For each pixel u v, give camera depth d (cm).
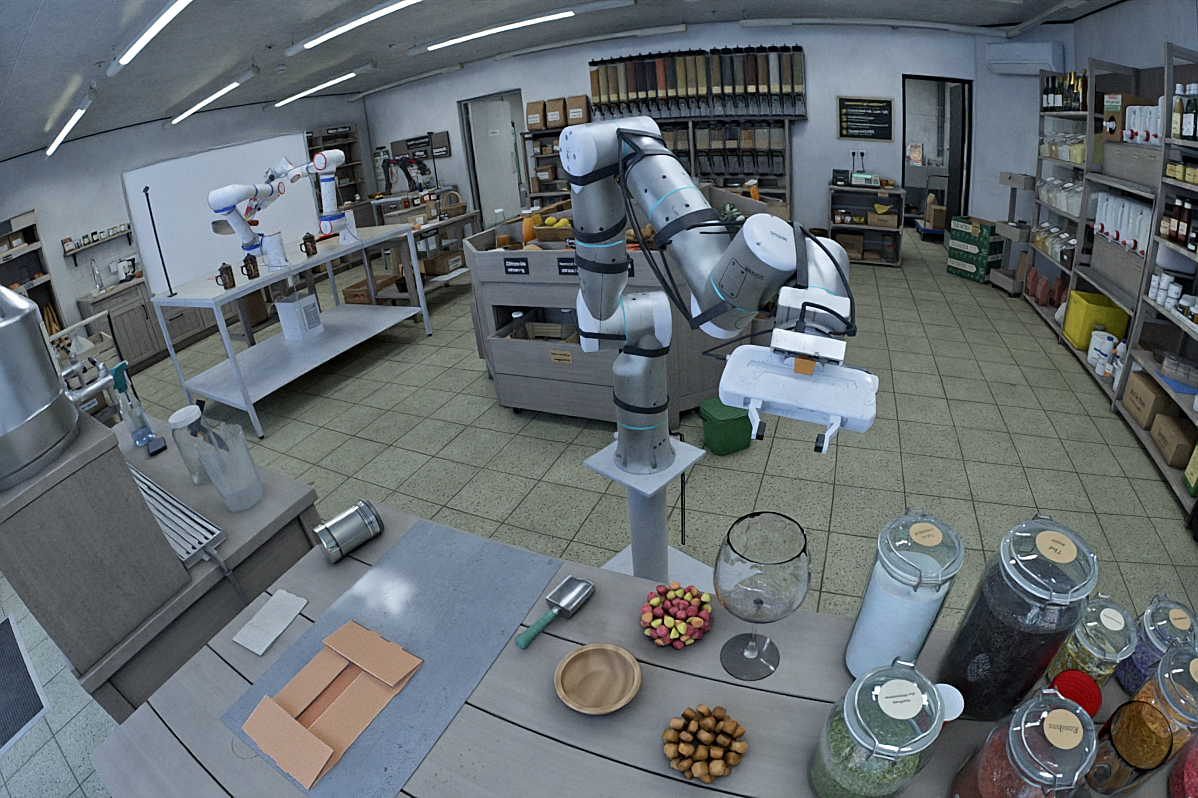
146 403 348.1
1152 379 194.6
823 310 64.2
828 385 64.8
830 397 63.7
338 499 225.6
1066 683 42.3
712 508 204.5
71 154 342.7
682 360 245.4
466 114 672.2
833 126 499.5
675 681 60.8
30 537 47.5
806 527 188.3
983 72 400.0
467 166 699.4
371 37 388.3
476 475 237.4
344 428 285.9
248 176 343.5
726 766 47.6
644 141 93.1
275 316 428.2
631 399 123.9
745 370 68.1
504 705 59.0
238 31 262.9
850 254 506.8
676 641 64.5
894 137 477.8
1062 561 39.3
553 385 259.6
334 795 46.0
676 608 66.7
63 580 52.0
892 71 447.3
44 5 110.2
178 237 300.3
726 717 53.1
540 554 83.9
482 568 81.5
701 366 250.7
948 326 347.2
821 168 525.1
